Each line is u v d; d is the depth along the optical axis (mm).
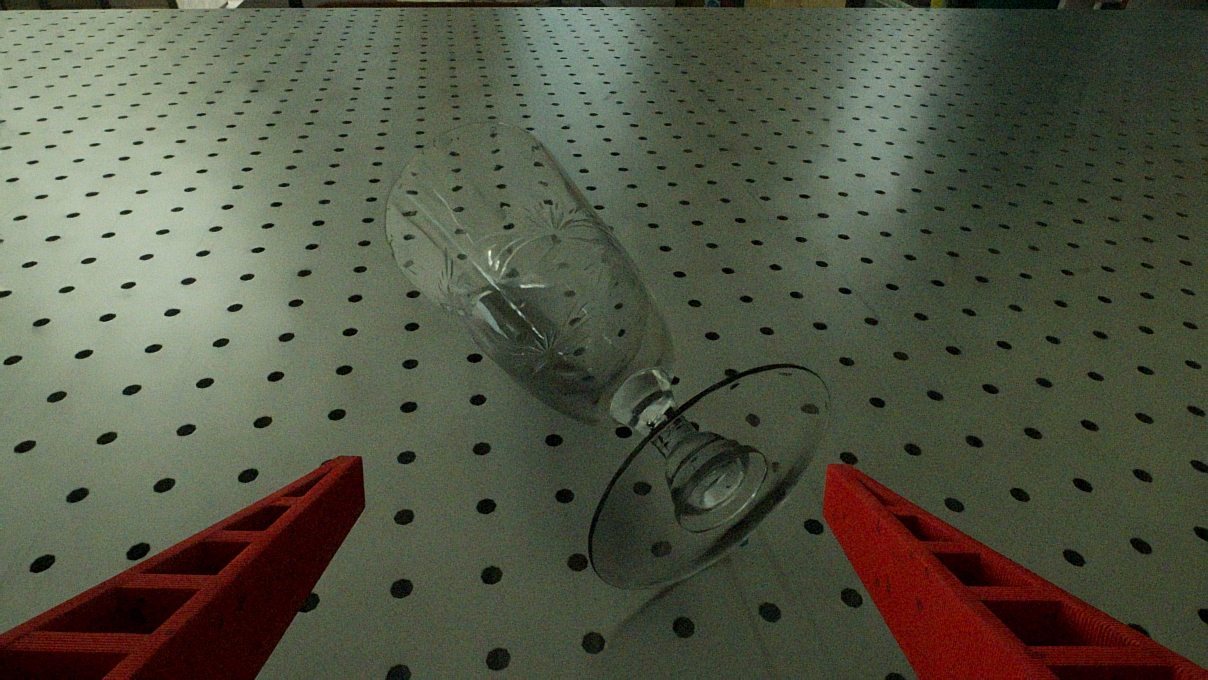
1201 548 212
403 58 600
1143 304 325
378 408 247
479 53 622
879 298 319
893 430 249
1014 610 75
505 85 550
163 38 623
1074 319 312
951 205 404
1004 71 648
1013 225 386
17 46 587
